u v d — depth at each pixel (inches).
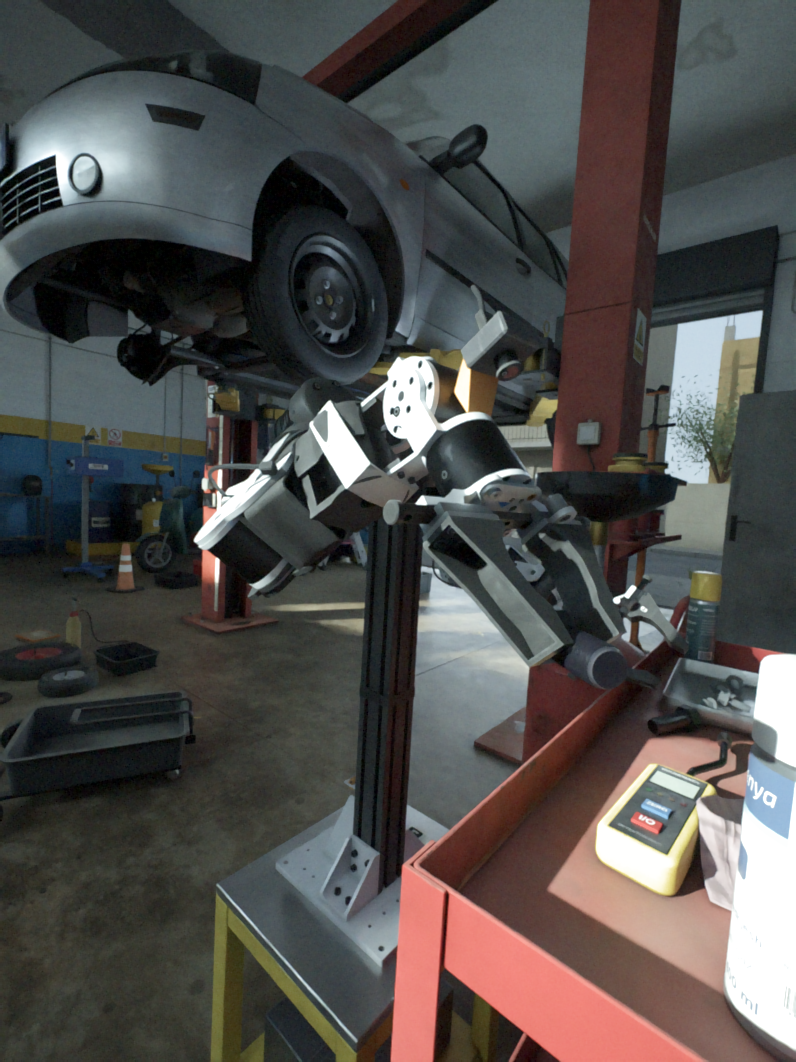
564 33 133.68
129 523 286.94
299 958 25.23
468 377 12.30
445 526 9.91
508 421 175.51
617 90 71.96
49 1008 39.14
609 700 26.47
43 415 266.20
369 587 28.91
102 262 80.99
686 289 185.18
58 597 171.56
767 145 169.87
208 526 16.91
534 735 56.54
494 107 160.01
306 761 76.69
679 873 14.93
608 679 8.75
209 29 138.48
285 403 363.89
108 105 49.82
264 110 54.81
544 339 75.85
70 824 59.90
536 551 12.34
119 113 49.79
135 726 78.23
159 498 296.36
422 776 74.39
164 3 130.50
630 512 52.09
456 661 127.87
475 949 11.82
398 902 28.57
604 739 24.93
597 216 74.14
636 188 70.58
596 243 74.32
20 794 60.17
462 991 42.31
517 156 181.99
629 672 24.47
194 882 52.23
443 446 12.14
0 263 64.56
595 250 74.43
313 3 129.40
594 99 74.08
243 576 17.13
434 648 137.82
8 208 59.10
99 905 48.78
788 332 175.25
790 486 143.78
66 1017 38.56
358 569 273.03
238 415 140.72
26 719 69.00
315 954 25.50
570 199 205.73
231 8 132.04
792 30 129.49
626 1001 11.76
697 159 178.40
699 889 15.38
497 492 10.92
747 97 150.87
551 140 173.06
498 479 10.92
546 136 171.31
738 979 11.55
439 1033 31.87
